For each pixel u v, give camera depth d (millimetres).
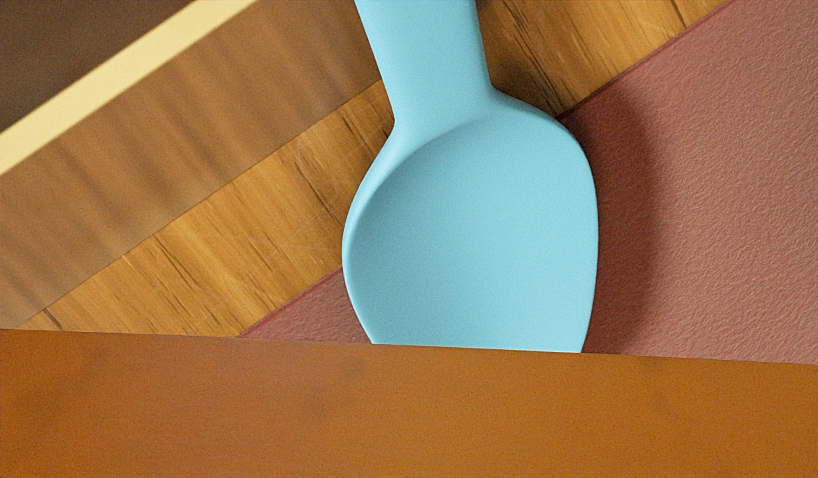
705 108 284
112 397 55
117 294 263
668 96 280
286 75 254
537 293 282
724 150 290
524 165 269
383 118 264
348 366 58
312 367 58
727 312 309
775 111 289
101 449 51
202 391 56
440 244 273
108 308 264
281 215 266
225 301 271
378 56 245
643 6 270
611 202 287
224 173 258
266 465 50
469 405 56
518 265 280
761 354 318
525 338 286
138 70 245
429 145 256
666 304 303
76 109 245
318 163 264
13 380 56
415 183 264
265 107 255
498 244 277
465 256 276
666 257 297
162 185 256
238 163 258
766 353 318
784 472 52
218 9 244
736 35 278
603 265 293
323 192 267
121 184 253
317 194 267
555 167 270
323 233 271
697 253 299
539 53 268
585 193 273
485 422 54
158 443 52
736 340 314
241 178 260
